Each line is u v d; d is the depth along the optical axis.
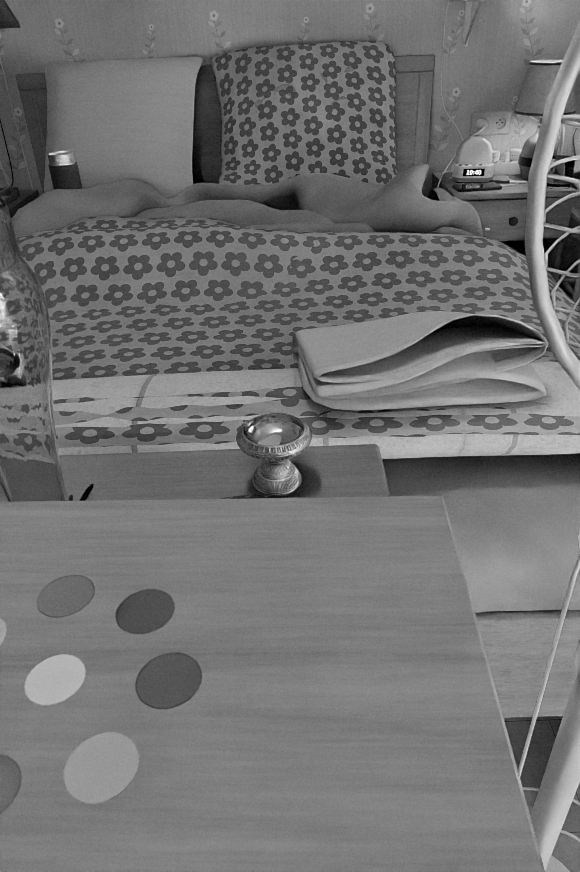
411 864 0.170
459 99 2.335
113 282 1.390
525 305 1.262
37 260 1.431
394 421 0.811
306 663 0.225
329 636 0.234
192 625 0.241
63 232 1.473
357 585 0.255
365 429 0.807
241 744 0.201
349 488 0.552
